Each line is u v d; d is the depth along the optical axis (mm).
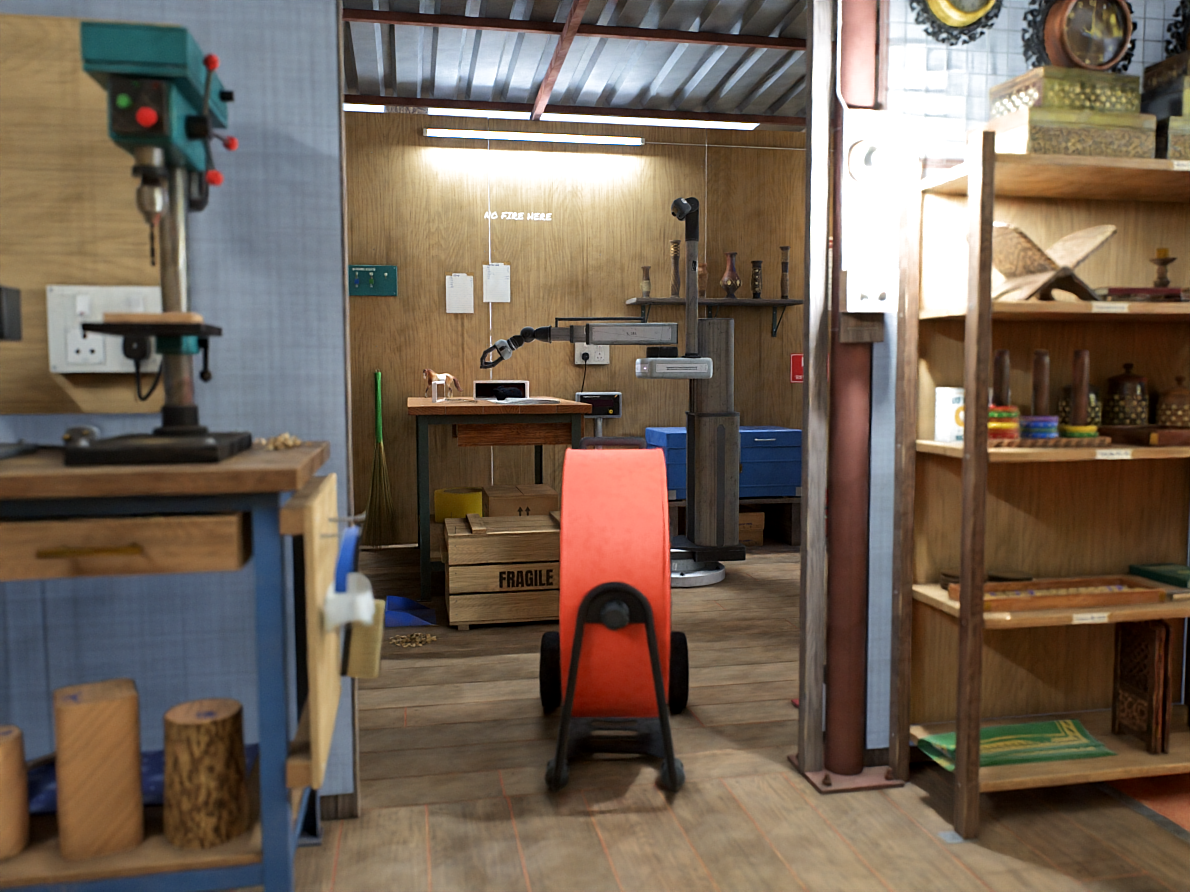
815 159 2118
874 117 2080
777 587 4158
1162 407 2221
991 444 1932
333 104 1907
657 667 2012
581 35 4218
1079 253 1941
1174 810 2048
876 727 2235
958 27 2103
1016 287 1992
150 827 1573
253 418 1921
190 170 1675
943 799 2102
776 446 5062
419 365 5177
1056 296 2215
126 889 1448
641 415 5434
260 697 1462
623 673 2069
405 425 5185
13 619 1859
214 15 1854
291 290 1918
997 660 2253
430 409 3854
